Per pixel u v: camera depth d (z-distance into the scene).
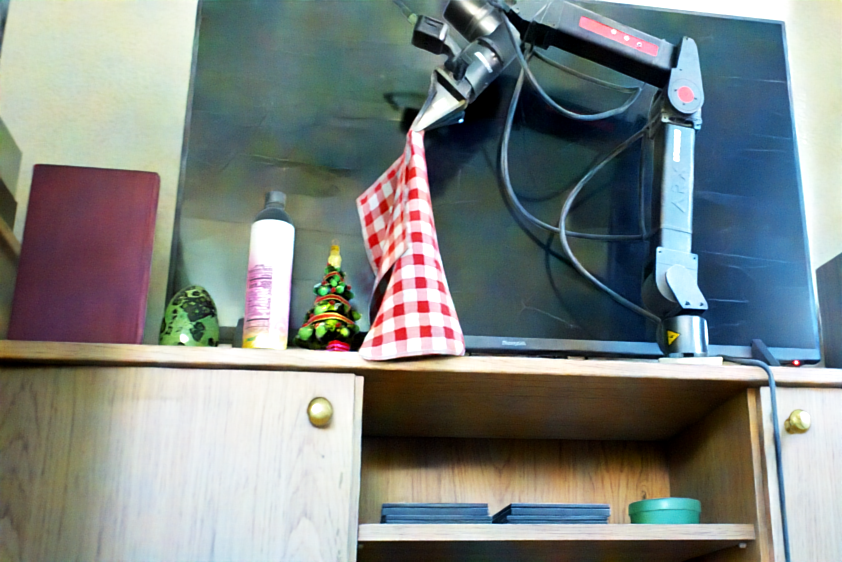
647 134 1.539
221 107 1.503
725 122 1.682
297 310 1.431
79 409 1.176
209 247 1.433
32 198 1.267
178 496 1.169
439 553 1.391
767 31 1.759
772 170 1.671
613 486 1.667
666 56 1.524
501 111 1.600
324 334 1.289
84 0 1.775
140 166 1.703
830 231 1.949
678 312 1.400
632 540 1.302
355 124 1.540
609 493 1.662
